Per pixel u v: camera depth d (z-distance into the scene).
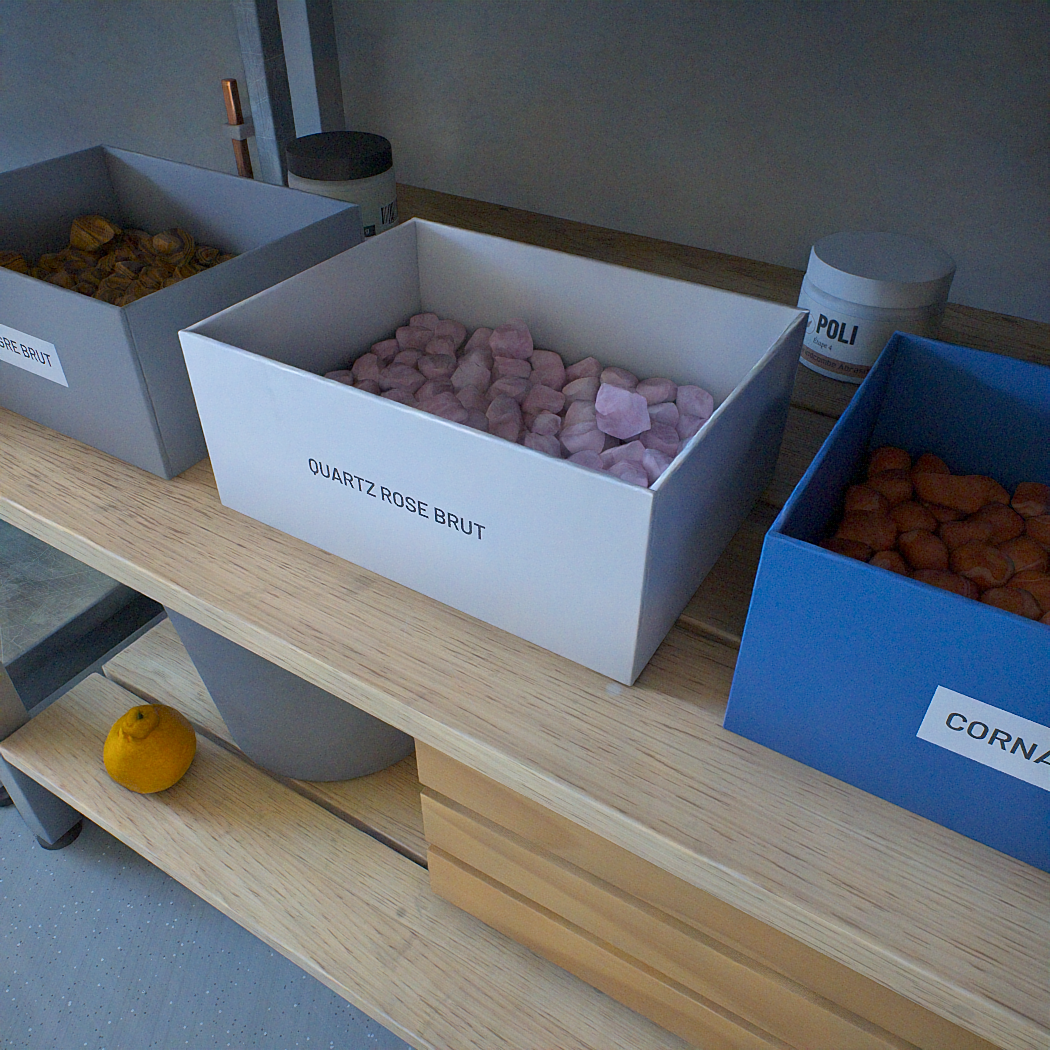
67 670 1.067
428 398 0.439
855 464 0.423
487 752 0.350
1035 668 0.268
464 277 0.528
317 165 0.717
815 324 0.572
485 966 0.627
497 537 0.365
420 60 0.850
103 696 0.817
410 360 0.503
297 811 0.724
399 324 0.545
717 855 0.312
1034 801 0.294
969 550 0.371
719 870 0.310
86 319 0.442
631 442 0.434
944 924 0.293
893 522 0.386
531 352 0.499
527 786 0.347
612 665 0.371
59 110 1.167
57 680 1.055
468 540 0.376
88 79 1.107
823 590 0.294
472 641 0.393
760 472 0.457
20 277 0.455
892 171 0.686
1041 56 0.602
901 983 0.290
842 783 0.336
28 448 0.510
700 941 0.508
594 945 0.573
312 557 0.437
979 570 0.363
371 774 0.753
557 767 0.341
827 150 0.703
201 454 0.500
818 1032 0.493
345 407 0.373
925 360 0.412
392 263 0.520
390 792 0.739
